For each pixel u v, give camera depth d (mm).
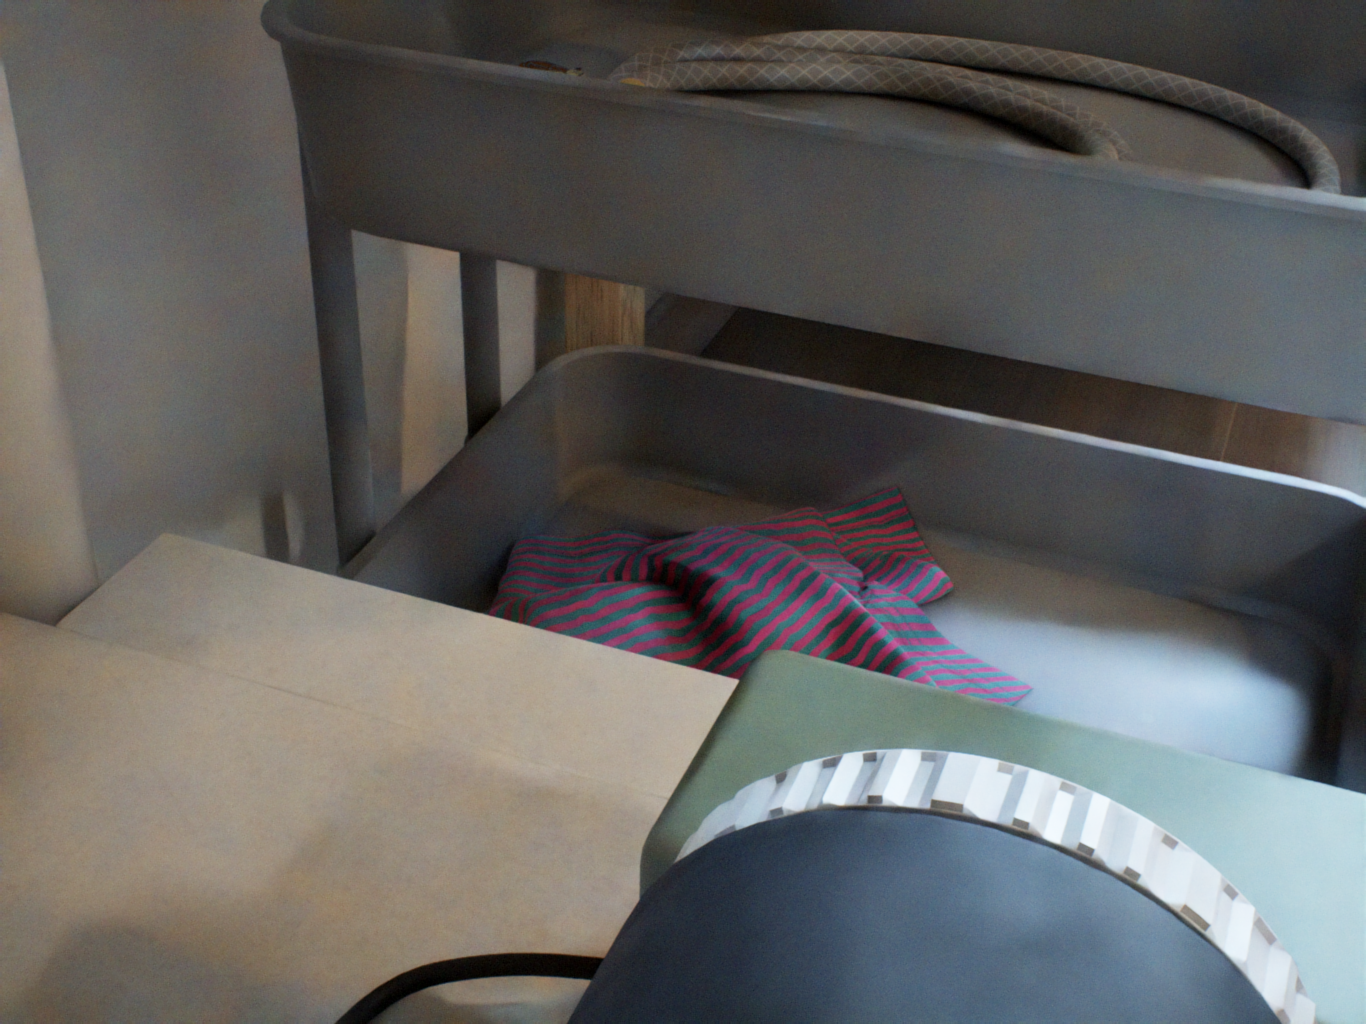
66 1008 439
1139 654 862
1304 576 878
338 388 768
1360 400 534
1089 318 552
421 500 831
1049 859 238
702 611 827
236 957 454
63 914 465
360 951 457
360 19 680
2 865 480
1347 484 1278
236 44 761
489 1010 442
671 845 334
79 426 717
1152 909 237
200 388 792
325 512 924
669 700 546
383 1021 438
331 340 756
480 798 507
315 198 721
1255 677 848
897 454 932
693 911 245
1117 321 549
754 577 833
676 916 247
